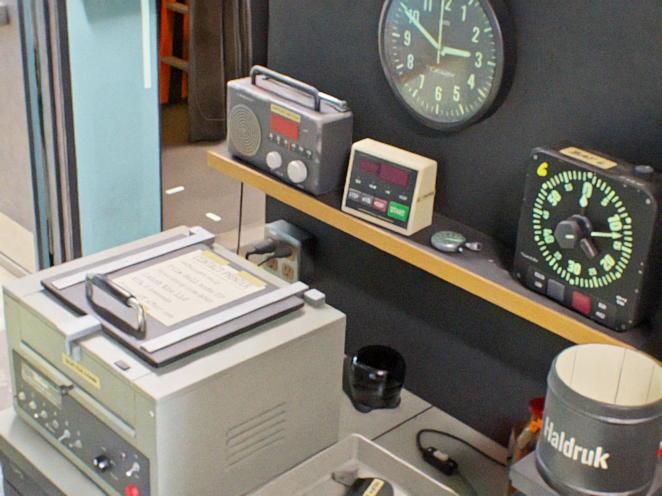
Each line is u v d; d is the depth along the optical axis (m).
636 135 1.442
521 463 1.159
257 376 1.553
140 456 1.497
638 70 1.412
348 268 1.953
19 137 3.704
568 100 1.505
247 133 1.862
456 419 1.850
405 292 1.860
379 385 1.805
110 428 1.542
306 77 1.891
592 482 1.087
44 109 3.634
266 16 5.505
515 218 1.635
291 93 1.827
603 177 1.370
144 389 1.441
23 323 1.663
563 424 1.085
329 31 1.816
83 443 1.621
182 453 1.497
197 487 1.546
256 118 1.831
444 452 1.763
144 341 1.521
